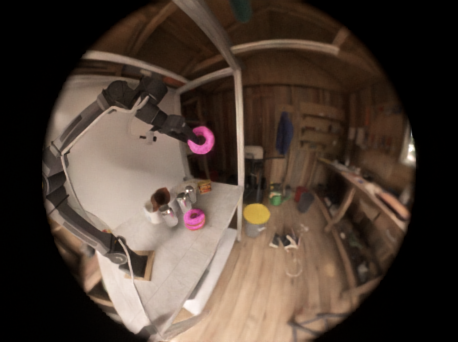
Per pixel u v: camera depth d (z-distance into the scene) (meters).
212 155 2.319
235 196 0.629
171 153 0.714
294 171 1.793
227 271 0.698
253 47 0.476
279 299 0.352
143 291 0.099
